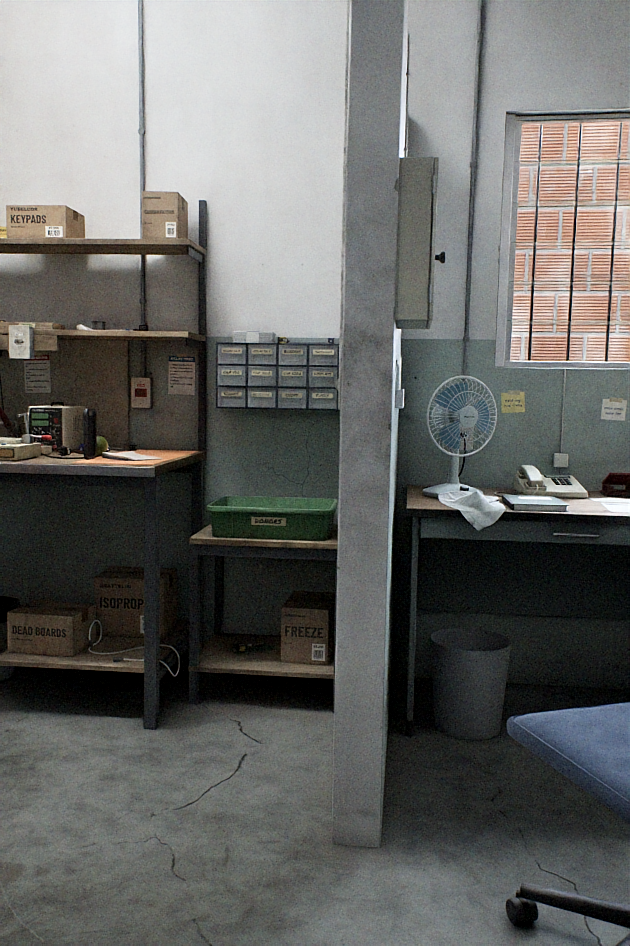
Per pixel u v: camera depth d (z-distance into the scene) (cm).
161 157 320.8
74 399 333.2
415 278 194.3
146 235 302.7
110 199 324.7
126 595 309.7
